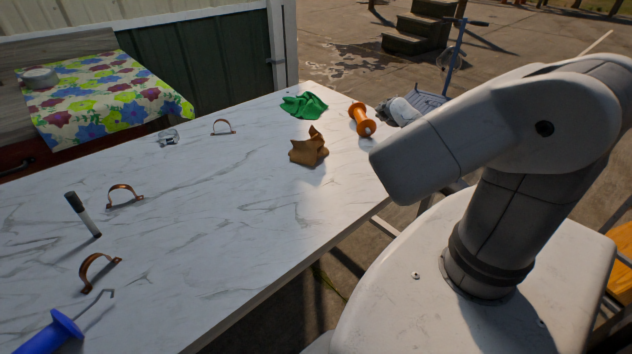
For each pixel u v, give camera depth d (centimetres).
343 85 328.4
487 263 23.8
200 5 164.9
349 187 83.3
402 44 409.6
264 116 115.1
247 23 188.3
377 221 144.8
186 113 115.3
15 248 66.6
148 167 89.8
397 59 397.2
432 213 34.7
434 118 17.6
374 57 403.1
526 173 19.6
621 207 121.1
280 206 77.3
